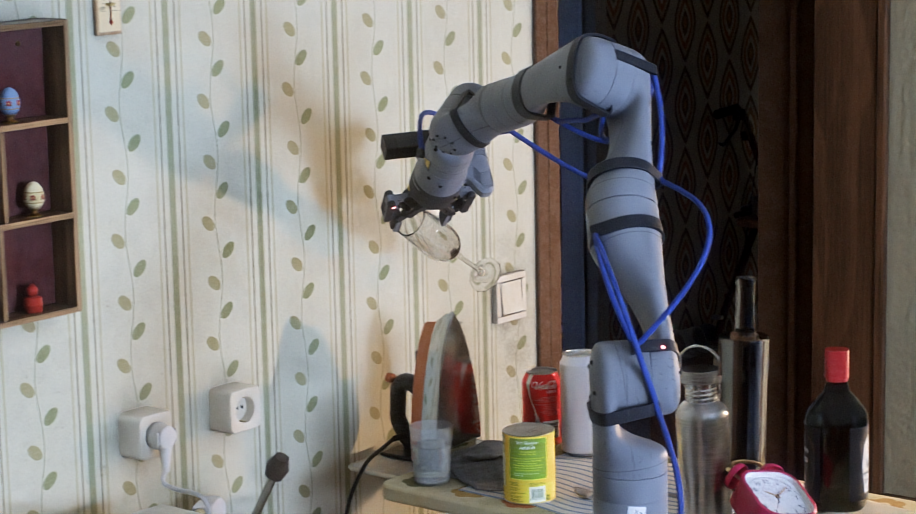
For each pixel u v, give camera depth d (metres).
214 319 3.444
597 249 2.878
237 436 3.507
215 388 3.450
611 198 2.905
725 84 7.867
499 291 3.950
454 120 3.222
